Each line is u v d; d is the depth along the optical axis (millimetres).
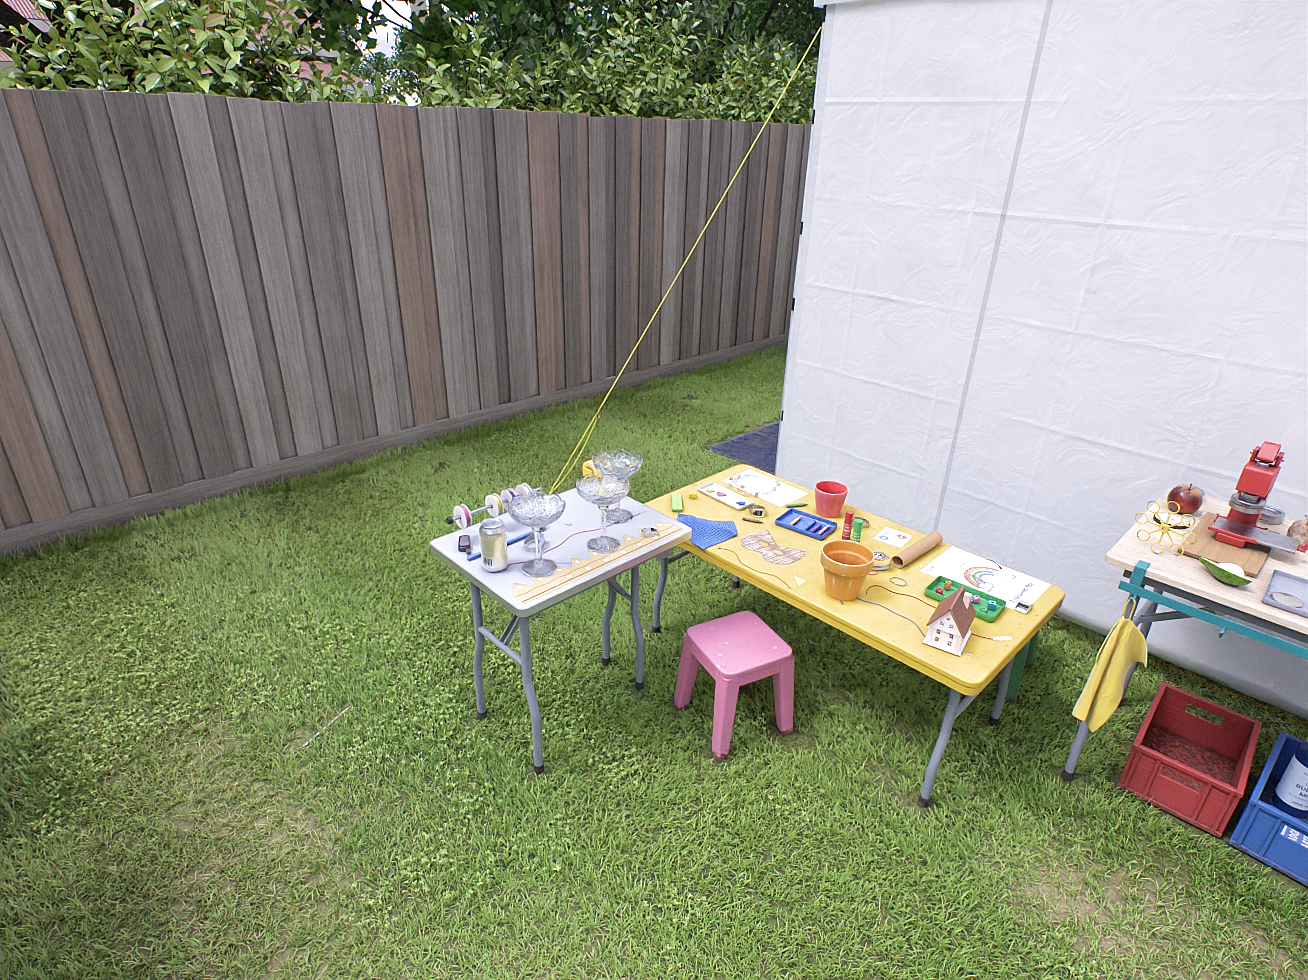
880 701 2382
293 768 2070
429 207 3733
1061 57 2203
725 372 5635
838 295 2962
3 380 2799
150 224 2957
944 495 2883
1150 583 1790
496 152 3888
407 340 3884
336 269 3515
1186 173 2073
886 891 1800
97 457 3090
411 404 4037
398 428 4015
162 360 3151
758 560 2213
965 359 2670
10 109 2584
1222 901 1793
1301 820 2007
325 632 2622
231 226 3167
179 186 2993
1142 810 2033
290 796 1997
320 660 2513
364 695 2346
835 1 2617
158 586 2883
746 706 2368
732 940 1671
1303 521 1869
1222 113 1982
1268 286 2017
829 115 2772
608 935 1683
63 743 2147
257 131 3108
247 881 1759
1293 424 2064
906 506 3017
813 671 2515
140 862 1801
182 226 3045
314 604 2794
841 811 2010
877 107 2635
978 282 2560
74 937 1622
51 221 2756
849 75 2674
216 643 2580
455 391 4188
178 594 2793
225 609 2752
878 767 2154
